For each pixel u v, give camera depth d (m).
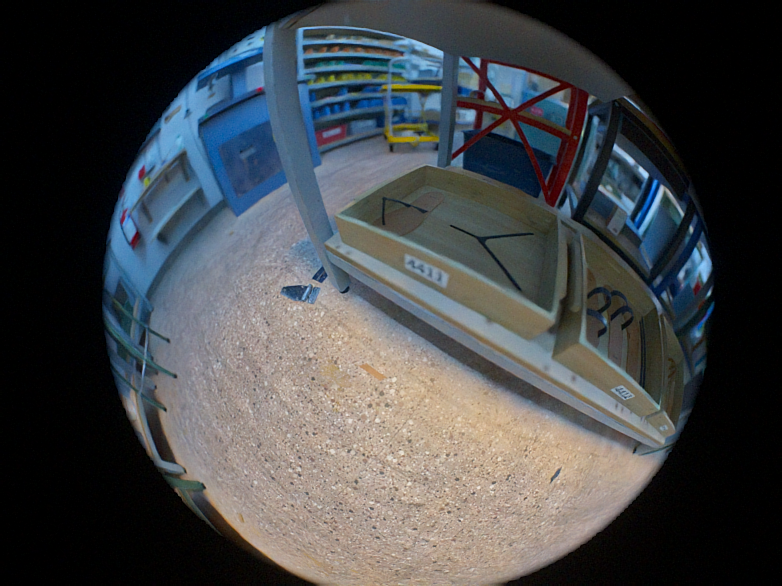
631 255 0.384
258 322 0.485
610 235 0.430
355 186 0.929
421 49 0.971
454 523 0.195
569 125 0.405
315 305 0.521
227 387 0.356
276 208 0.870
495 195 0.409
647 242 0.445
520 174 0.578
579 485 0.167
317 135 1.244
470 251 0.347
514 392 0.384
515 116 0.373
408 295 0.310
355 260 0.342
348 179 0.996
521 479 0.248
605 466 0.163
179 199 0.561
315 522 0.171
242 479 0.193
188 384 0.315
